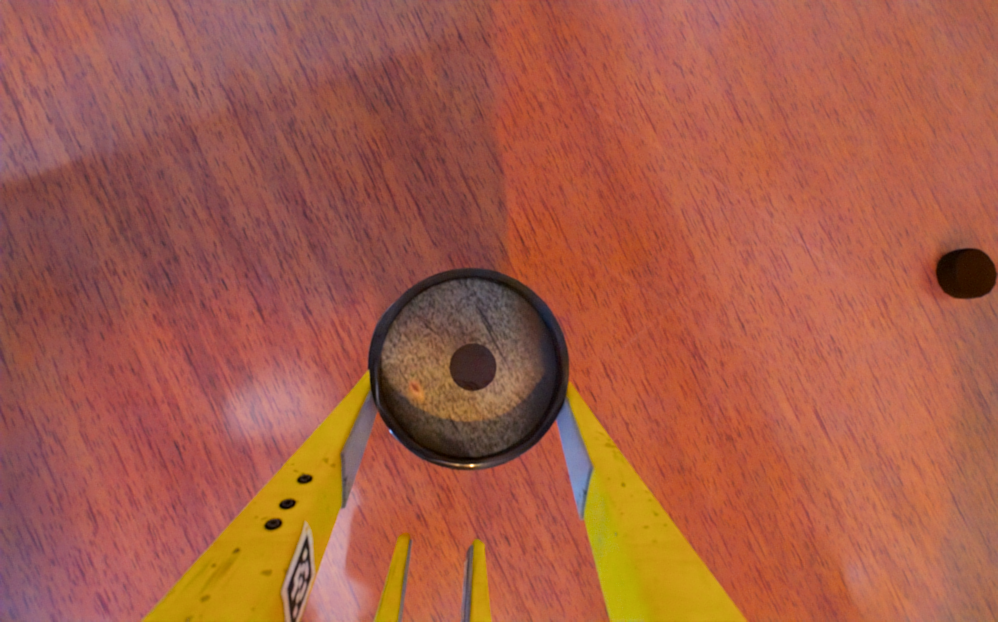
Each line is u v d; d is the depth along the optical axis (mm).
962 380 352
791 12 363
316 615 273
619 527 114
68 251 273
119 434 268
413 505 287
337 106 305
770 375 329
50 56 283
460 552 288
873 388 340
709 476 316
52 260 272
